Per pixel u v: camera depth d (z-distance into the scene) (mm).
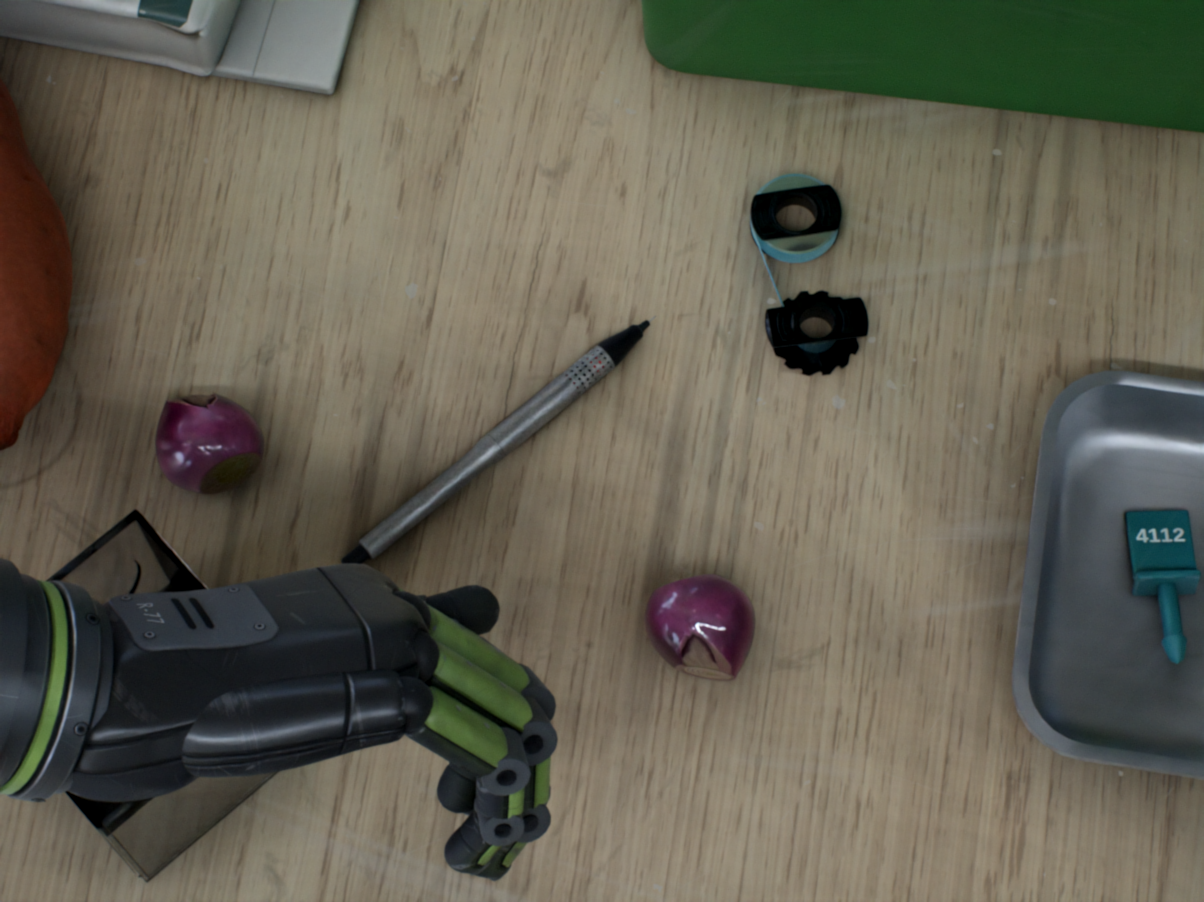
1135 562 975
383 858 959
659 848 957
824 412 1009
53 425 1015
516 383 1016
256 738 750
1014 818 958
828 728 970
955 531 992
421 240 1035
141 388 1019
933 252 1028
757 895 951
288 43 1054
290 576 803
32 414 1017
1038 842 955
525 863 957
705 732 971
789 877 953
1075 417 985
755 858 955
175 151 1050
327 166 1046
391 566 994
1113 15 960
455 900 953
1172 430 995
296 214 1040
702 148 1045
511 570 992
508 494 1001
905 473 1000
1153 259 1025
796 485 1000
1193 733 964
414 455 1007
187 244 1037
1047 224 1031
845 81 1037
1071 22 969
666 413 1010
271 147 1050
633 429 1008
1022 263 1026
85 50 1061
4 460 1011
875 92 1042
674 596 954
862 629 981
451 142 1048
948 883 951
